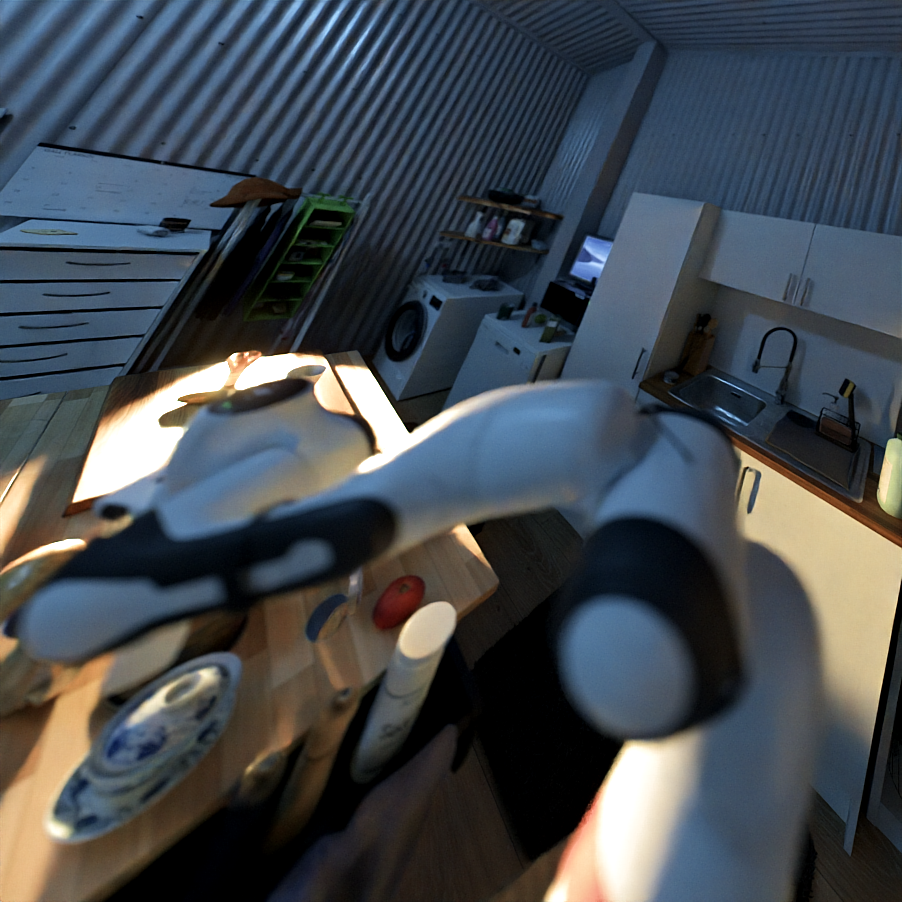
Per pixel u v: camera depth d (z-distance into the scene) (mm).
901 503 979
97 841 324
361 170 2279
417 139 2494
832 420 1340
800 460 1151
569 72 3420
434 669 462
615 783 227
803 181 1964
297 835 377
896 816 836
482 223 2985
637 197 1929
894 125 1807
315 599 532
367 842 370
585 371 1679
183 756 372
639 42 3037
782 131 2160
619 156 2788
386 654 488
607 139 2757
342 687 449
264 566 223
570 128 3499
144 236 1508
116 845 324
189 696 375
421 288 2359
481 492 249
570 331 2013
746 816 179
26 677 382
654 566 186
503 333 1850
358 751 429
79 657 216
